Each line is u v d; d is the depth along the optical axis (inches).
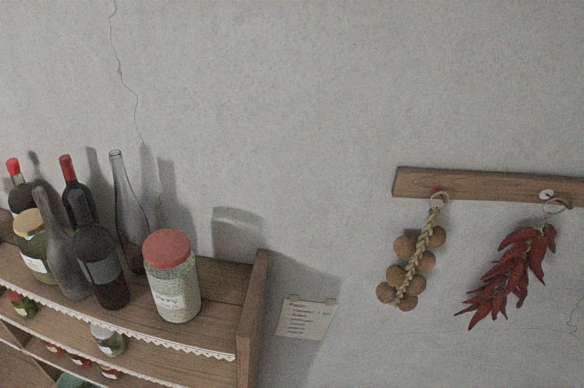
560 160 18.82
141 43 23.95
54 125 29.84
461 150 20.96
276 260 30.18
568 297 23.76
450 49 18.34
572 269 22.40
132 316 25.87
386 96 21.04
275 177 26.10
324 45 20.76
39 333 33.89
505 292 21.45
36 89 28.54
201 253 32.24
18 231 25.62
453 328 29.32
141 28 23.43
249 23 21.40
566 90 16.85
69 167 27.64
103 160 30.03
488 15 16.55
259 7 20.77
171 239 23.94
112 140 28.68
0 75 29.11
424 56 19.12
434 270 26.32
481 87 18.63
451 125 20.45
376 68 20.44
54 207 35.56
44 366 45.56
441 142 21.20
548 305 24.73
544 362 28.19
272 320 34.91
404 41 19.13
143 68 24.82
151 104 26.03
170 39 23.27
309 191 25.89
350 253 27.70
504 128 19.19
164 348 33.32
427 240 22.31
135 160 28.98
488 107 19.01
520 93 17.83
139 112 26.65
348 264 28.34
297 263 29.73
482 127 19.73
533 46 16.37
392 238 25.89
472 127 19.99
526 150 19.28
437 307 28.39
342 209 25.86
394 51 19.61
